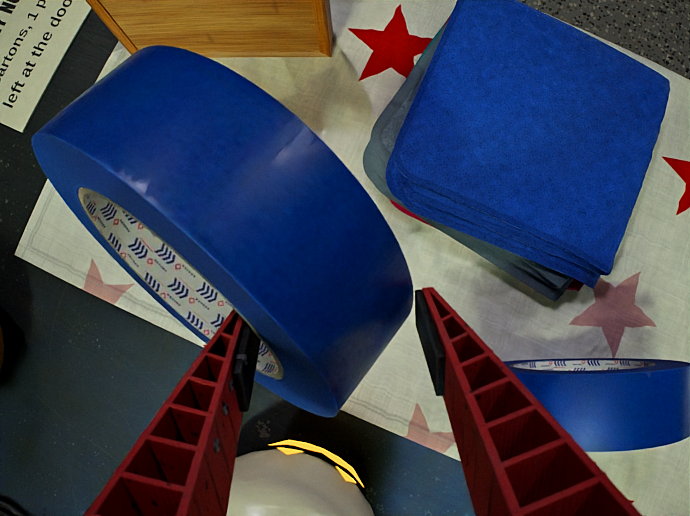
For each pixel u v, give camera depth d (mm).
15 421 355
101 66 385
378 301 130
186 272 195
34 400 357
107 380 356
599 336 347
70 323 362
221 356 118
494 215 326
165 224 106
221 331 129
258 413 350
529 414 92
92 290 364
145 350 358
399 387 348
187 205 103
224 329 131
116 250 177
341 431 347
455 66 338
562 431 86
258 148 111
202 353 120
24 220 373
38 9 392
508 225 328
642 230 354
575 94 333
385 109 347
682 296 347
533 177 327
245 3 311
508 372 104
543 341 348
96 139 108
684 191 356
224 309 194
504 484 76
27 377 359
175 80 115
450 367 111
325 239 115
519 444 95
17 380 359
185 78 116
